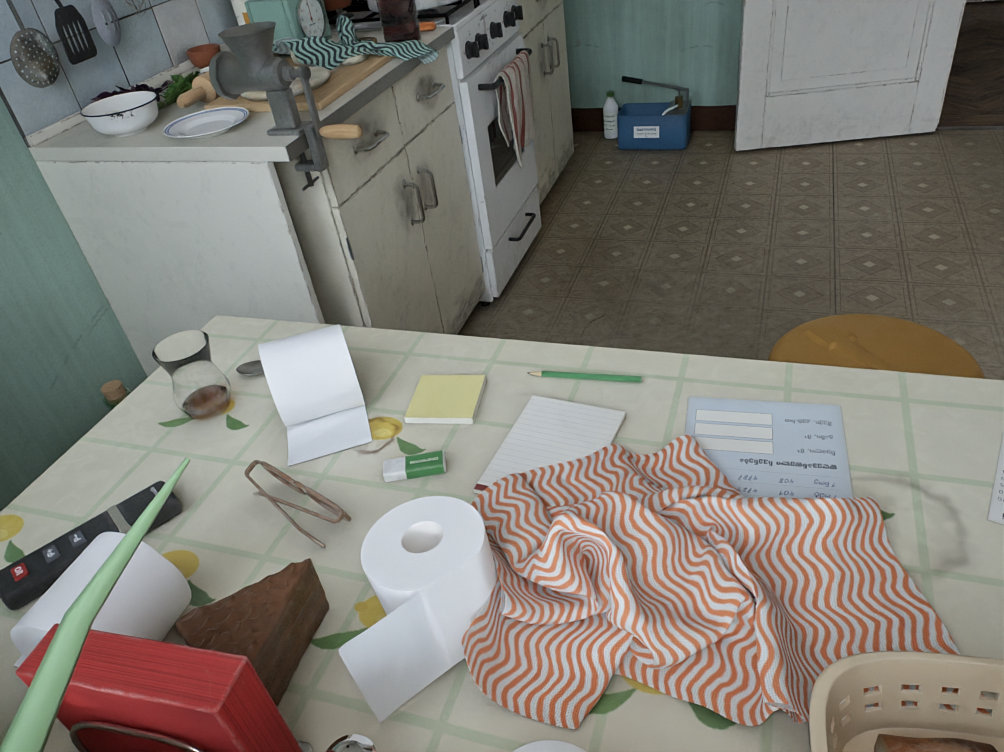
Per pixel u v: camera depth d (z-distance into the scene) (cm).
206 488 77.5
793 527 60.0
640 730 52.0
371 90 154.6
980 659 45.7
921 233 246.2
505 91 222.7
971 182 269.9
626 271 250.3
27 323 152.7
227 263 151.5
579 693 53.6
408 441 79.4
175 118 152.6
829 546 59.3
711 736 51.1
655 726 52.1
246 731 45.9
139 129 145.8
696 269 245.7
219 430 84.9
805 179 288.6
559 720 53.0
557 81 285.2
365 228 162.9
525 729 53.1
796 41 289.2
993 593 57.0
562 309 236.5
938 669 46.4
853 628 56.0
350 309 168.3
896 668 46.8
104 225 155.8
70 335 162.4
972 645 54.0
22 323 151.7
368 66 160.3
